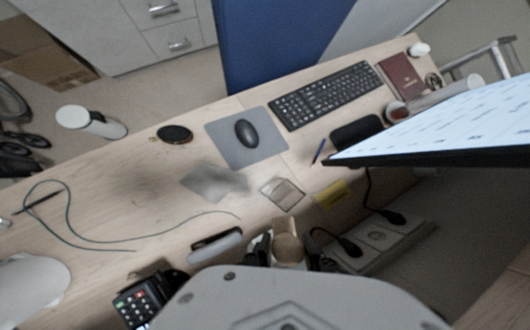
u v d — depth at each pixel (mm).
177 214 345
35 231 292
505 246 221
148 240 333
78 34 620
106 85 947
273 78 446
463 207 324
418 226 309
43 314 290
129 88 973
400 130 248
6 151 745
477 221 280
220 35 238
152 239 334
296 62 417
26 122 861
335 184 418
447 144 126
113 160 321
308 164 408
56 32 576
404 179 473
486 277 199
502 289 93
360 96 421
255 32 256
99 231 315
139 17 669
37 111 872
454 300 195
